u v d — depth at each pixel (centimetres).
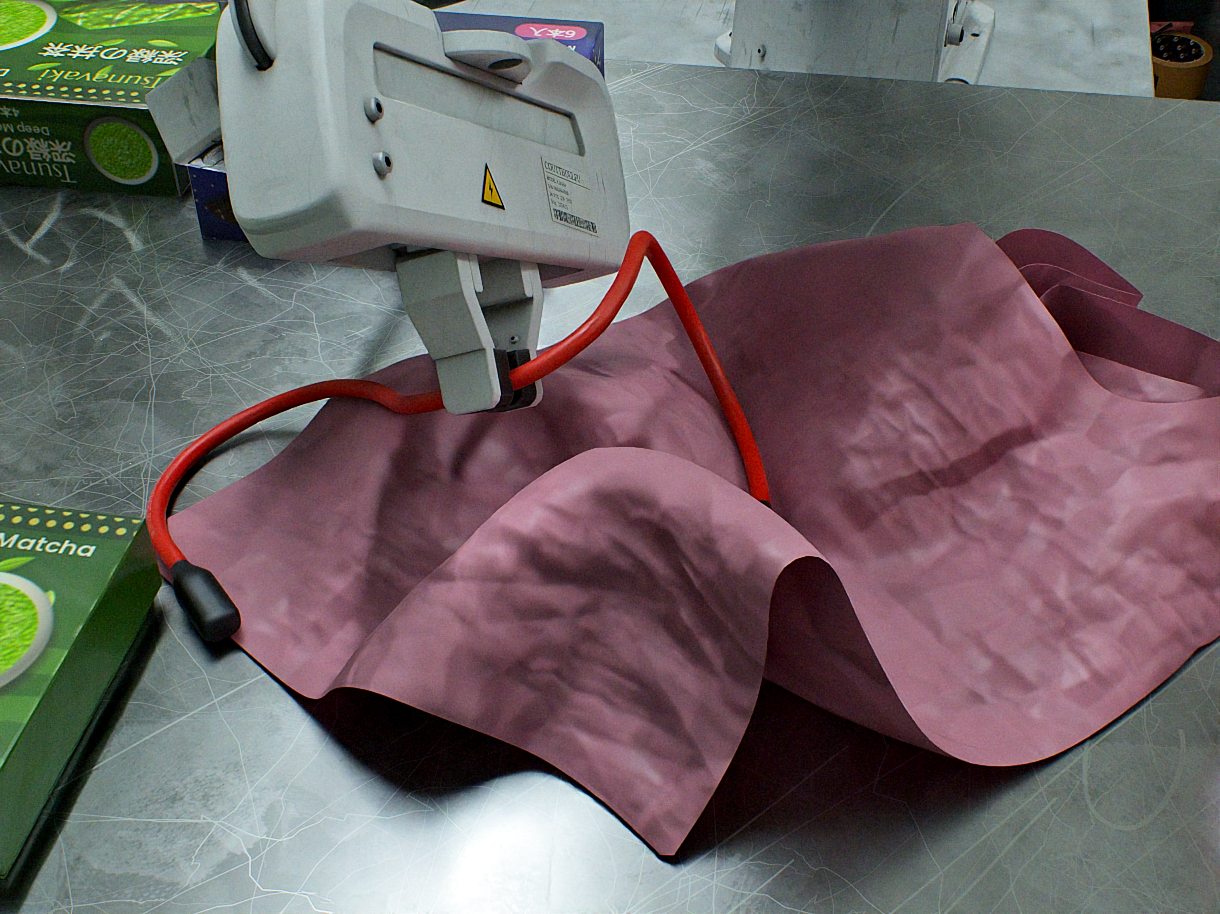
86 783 47.5
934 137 75.9
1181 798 46.8
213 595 51.4
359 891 44.6
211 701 49.9
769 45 107.7
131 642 51.6
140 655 51.4
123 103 69.8
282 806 46.8
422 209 45.3
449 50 48.6
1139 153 74.6
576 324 64.8
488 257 52.6
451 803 46.9
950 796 46.9
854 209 71.2
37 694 45.4
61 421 60.4
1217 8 233.8
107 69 72.3
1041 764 47.7
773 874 44.9
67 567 49.3
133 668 51.0
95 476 58.0
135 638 51.9
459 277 48.4
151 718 49.4
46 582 48.8
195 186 68.1
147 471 58.2
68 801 47.0
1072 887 44.5
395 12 46.0
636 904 44.2
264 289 66.9
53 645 46.8
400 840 45.9
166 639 51.9
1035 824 46.1
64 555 49.7
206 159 50.5
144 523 50.9
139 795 47.2
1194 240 69.0
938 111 77.8
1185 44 215.0
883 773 47.5
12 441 59.5
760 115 77.7
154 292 66.8
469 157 48.7
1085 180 72.8
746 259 68.2
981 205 71.3
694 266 67.9
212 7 76.9
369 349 63.6
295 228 42.4
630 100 78.9
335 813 46.6
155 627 52.3
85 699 48.1
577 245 55.2
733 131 76.5
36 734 45.3
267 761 48.1
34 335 64.6
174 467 57.2
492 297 52.9
